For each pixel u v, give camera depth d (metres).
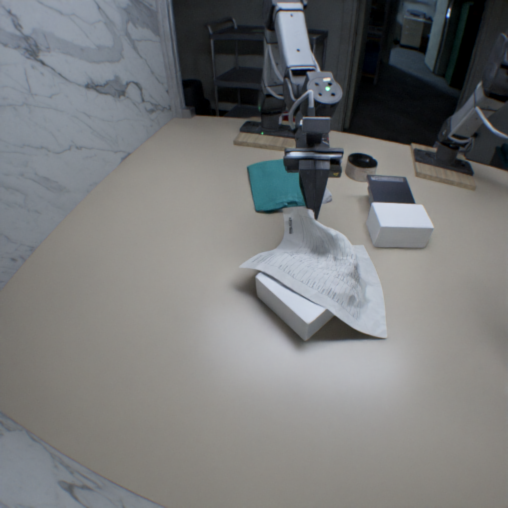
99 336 0.491
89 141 0.727
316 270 0.505
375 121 2.827
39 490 0.147
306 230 0.590
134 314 0.523
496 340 0.471
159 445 0.378
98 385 0.432
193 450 0.375
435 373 0.441
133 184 0.793
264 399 0.427
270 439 0.387
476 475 0.327
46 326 0.499
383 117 2.910
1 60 0.420
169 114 1.060
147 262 0.605
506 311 0.511
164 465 0.359
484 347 0.464
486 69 0.502
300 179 0.543
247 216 0.695
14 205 0.552
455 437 0.370
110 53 0.693
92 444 0.370
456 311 0.518
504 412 0.383
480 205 0.736
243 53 2.340
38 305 0.530
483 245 0.633
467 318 0.506
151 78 0.897
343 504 0.324
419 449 0.365
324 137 0.525
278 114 0.890
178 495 0.333
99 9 0.598
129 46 0.751
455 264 0.595
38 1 0.438
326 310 0.465
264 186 0.741
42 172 0.606
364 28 2.173
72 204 0.724
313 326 0.468
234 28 2.127
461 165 0.820
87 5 0.559
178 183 0.788
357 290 0.504
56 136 0.618
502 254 0.614
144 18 0.764
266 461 0.367
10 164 0.518
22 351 0.461
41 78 0.525
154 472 0.352
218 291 0.558
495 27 1.500
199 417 0.407
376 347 0.478
